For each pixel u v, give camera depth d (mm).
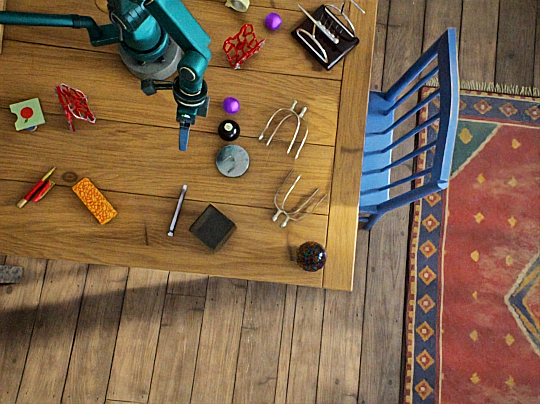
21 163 1216
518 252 1944
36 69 1259
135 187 1210
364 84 1267
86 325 1877
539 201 1981
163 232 1192
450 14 2124
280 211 1192
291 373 1857
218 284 1910
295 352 1870
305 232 1197
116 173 1215
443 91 1184
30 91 1249
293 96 1258
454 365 1866
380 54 2088
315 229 1199
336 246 1192
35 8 1287
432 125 2030
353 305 1904
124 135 1233
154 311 1889
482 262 1935
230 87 1260
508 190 1987
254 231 1196
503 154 2012
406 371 1860
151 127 1237
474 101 2050
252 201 1208
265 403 1838
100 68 1263
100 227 1192
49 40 1273
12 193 1203
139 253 1182
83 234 1188
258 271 1179
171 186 1212
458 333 1887
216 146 1232
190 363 1858
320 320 1892
